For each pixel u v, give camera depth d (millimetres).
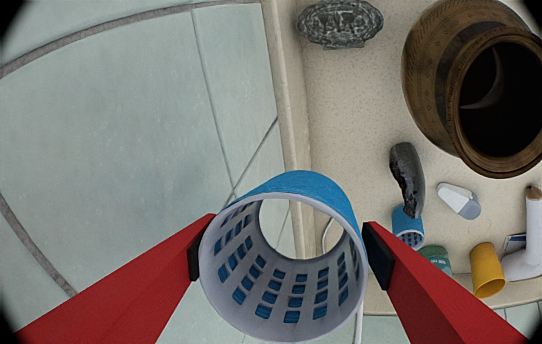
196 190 128
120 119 79
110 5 64
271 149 240
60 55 51
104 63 68
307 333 74
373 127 330
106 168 74
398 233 348
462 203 328
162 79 97
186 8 107
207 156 137
